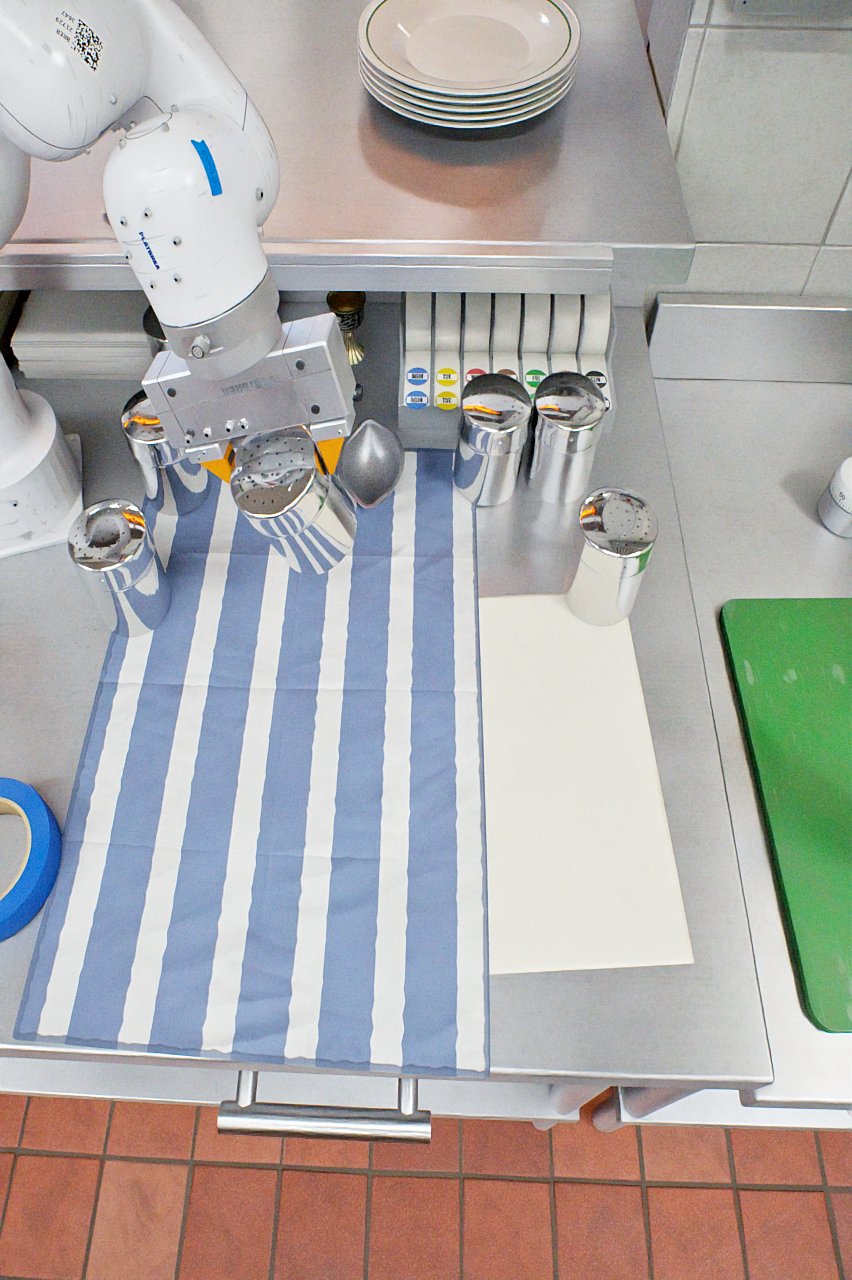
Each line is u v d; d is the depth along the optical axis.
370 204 0.744
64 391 0.899
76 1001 0.583
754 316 0.953
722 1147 1.324
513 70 0.798
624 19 0.919
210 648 0.728
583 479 0.788
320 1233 1.276
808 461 0.957
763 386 1.021
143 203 0.423
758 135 0.827
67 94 0.403
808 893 0.697
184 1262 1.260
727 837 0.636
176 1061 0.573
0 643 0.737
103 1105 1.370
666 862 0.627
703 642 0.836
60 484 0.778
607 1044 0.564
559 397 0.744
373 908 0.613
